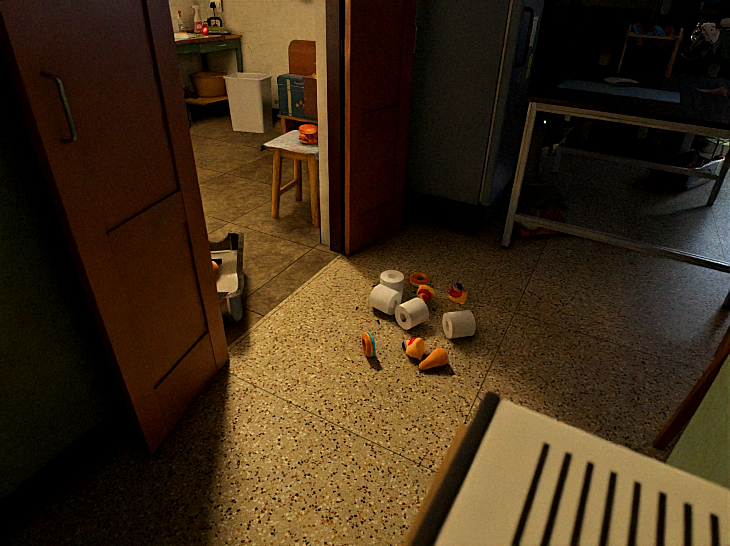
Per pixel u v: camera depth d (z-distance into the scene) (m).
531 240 2.641
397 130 2.371
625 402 1.610
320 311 2.033
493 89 2.271
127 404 1.274
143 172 1.168
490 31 2.158
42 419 1.199
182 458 1.389
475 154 2.467
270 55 4.604
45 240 1.085
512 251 2.527
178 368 1.448
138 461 1.376
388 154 2.389
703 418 0.737
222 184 3.281
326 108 2.154
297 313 2.018
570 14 6.370
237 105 4.317
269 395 1.614
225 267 2.167
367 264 2.381
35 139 0.881
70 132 0.898
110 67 1.011
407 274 2.306
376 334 1.907
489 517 0.297
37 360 1.145
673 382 1.695
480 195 2.567
